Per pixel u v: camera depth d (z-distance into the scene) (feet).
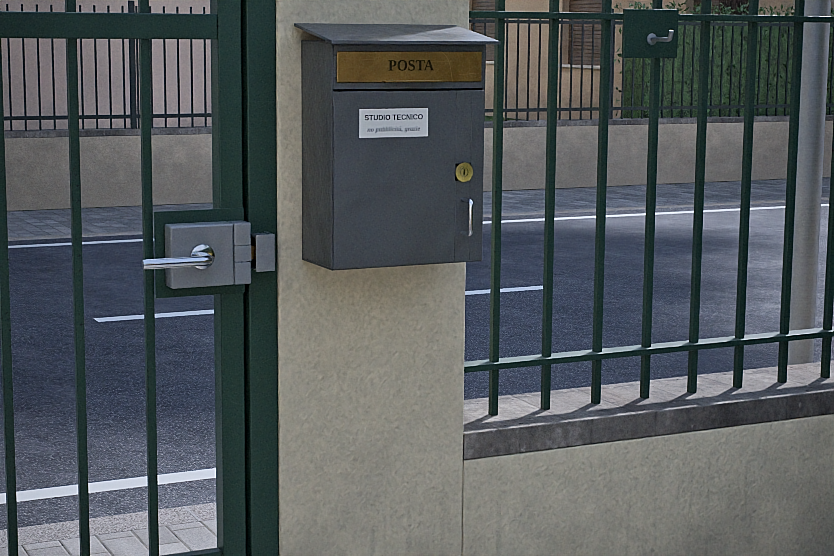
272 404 8.501
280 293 8.410
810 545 10.338
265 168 8.282
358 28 8.214
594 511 9.528
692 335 10.044
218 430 8.475
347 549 8.817
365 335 8.668
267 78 8.213
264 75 8.203
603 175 9.560
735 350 10.247
